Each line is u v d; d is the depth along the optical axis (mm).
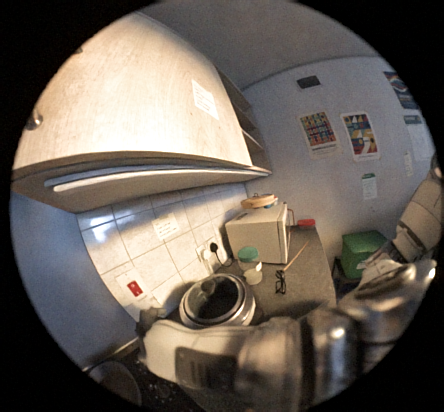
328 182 640
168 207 428
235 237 604
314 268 369
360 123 323
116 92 53
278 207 662
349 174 517
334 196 633
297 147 709
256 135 848
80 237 146
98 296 138
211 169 261
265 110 737
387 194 313
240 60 402
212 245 571
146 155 111
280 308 264
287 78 500
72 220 131
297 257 492
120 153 80
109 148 65
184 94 151
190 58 163
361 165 432
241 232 572
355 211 537
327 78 308
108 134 62
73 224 132
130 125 81
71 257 108
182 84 145
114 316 148
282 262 476
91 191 108
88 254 157
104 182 88
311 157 669
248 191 1069
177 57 121
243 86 707
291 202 861
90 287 129
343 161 522
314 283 298
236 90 560
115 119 64
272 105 687
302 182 767
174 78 126
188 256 470
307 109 546
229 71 511
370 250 317
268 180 930
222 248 678
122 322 158
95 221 195
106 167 84
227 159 252
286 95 584
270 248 498
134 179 128
